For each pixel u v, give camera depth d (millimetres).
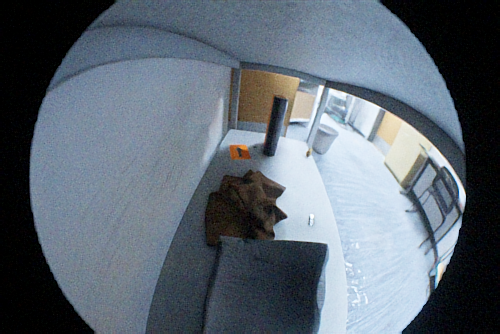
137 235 228
